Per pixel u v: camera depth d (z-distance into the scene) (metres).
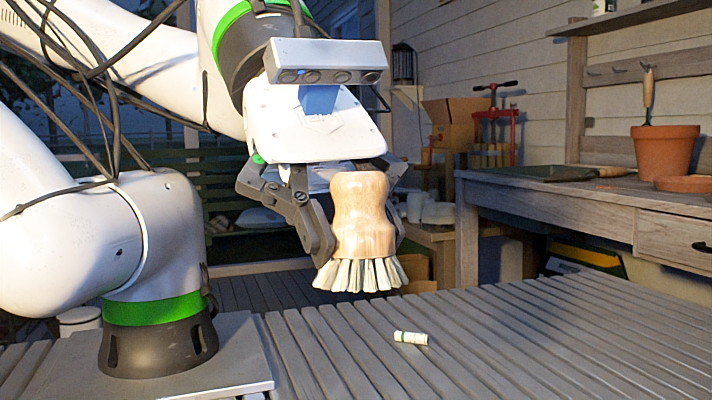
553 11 2.200
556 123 2.227
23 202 0.481
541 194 1.480
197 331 0.706
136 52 0.630
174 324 0.671
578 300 0.935
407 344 0.767
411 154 3.687
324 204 6.222
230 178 3.540
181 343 0.675
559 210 1.412
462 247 1.930
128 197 0.581
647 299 0.932
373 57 0.402
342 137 0.412
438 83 3.223
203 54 0.572
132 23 0.646
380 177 0.368
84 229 0.507
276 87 0.433
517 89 2.463
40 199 0.489
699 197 1.118
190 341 0.684
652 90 1.683
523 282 1.062
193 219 0.684
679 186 1.201
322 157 0.395
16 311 0.487
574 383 0.645
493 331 0.816
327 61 0.383
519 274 2.550
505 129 2.584
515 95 2.477
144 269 0.596
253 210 3.335
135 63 0.631
